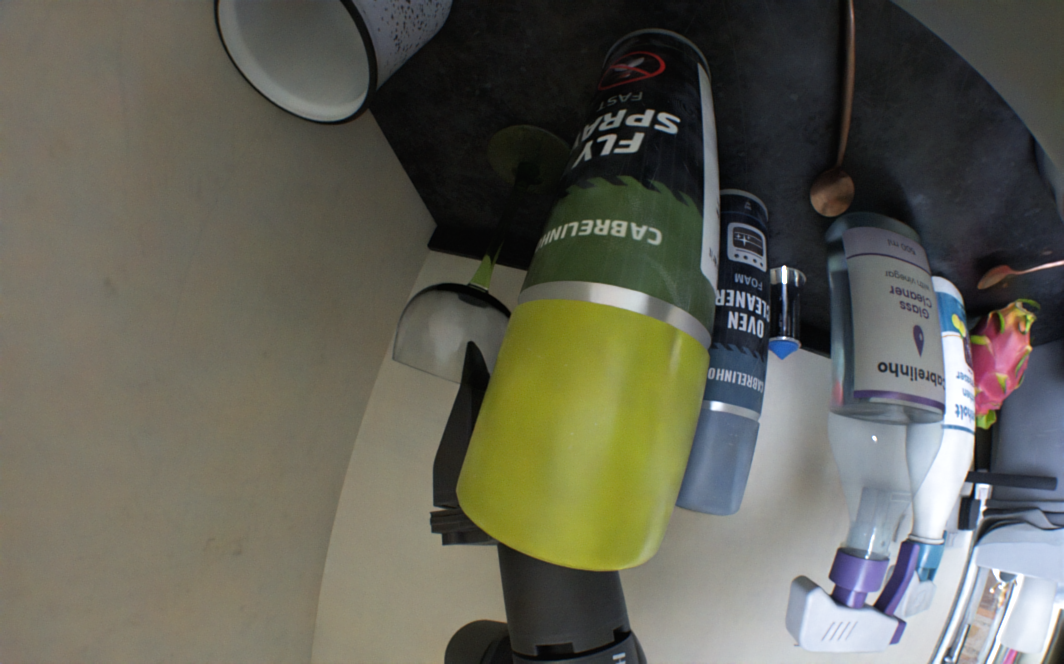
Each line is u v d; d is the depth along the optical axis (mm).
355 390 285
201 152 90
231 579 131
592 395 54
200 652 77
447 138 209
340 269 227
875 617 59
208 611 100
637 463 51
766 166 142
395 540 264
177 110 67
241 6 51
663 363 56
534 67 137
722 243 165
